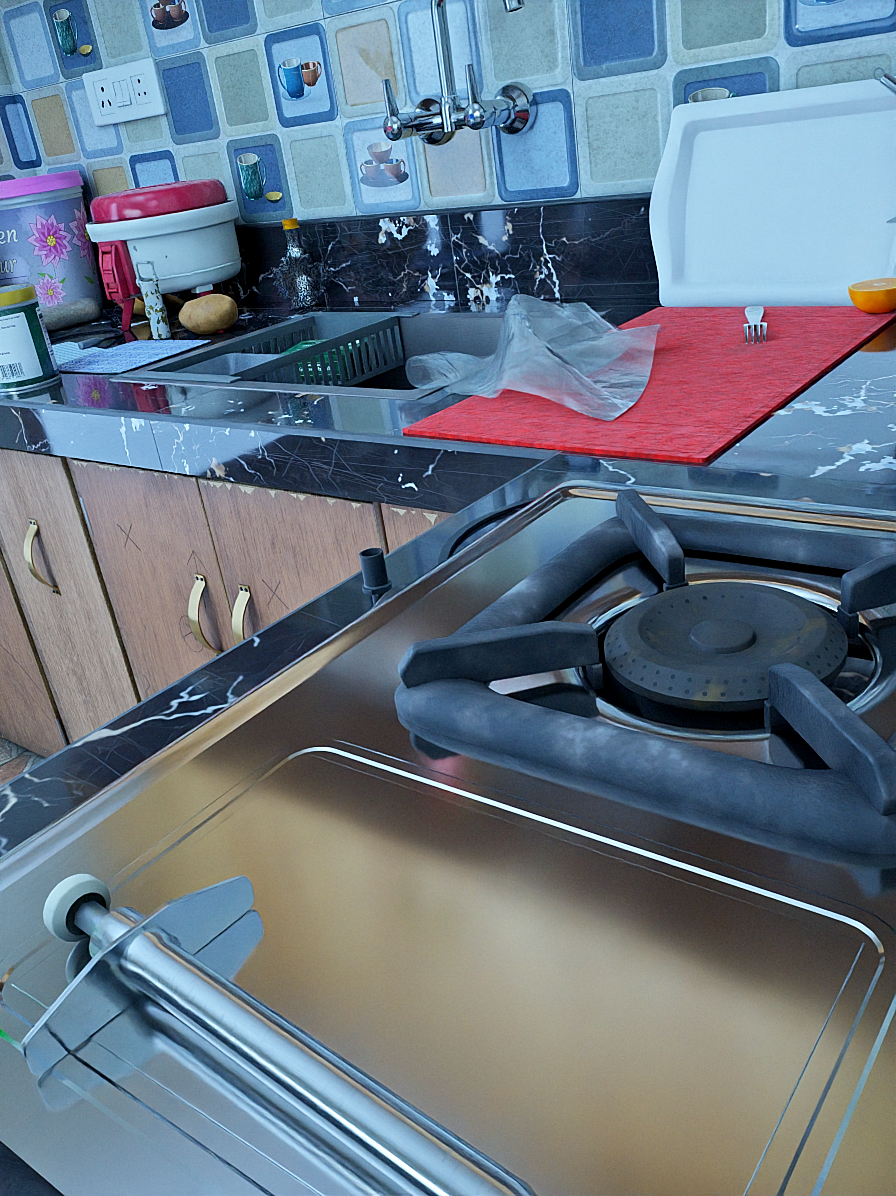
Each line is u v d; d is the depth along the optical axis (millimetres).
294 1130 218
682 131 1378
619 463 876
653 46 1375
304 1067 214
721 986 236
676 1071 218
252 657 644
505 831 297
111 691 1733
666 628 387
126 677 1678
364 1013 244
